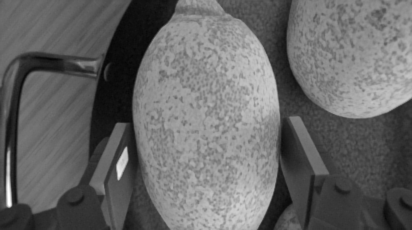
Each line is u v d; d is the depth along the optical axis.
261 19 0.194
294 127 0.121
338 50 0.118
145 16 0.178
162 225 0.207
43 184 0.212
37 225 0.089
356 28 0.111
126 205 0.118
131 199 0.199
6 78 0.130
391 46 0.106
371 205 0.092
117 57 0.174
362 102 0.127
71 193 0.089
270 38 0.195
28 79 0.208
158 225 0.206
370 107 0.129
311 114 0.196
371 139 0.195
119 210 0.109
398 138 0.192
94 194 0.091
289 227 0.163
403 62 0.108
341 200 0.087
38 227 0.088
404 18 0.101
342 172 0.198
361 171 0.197
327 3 0.118
